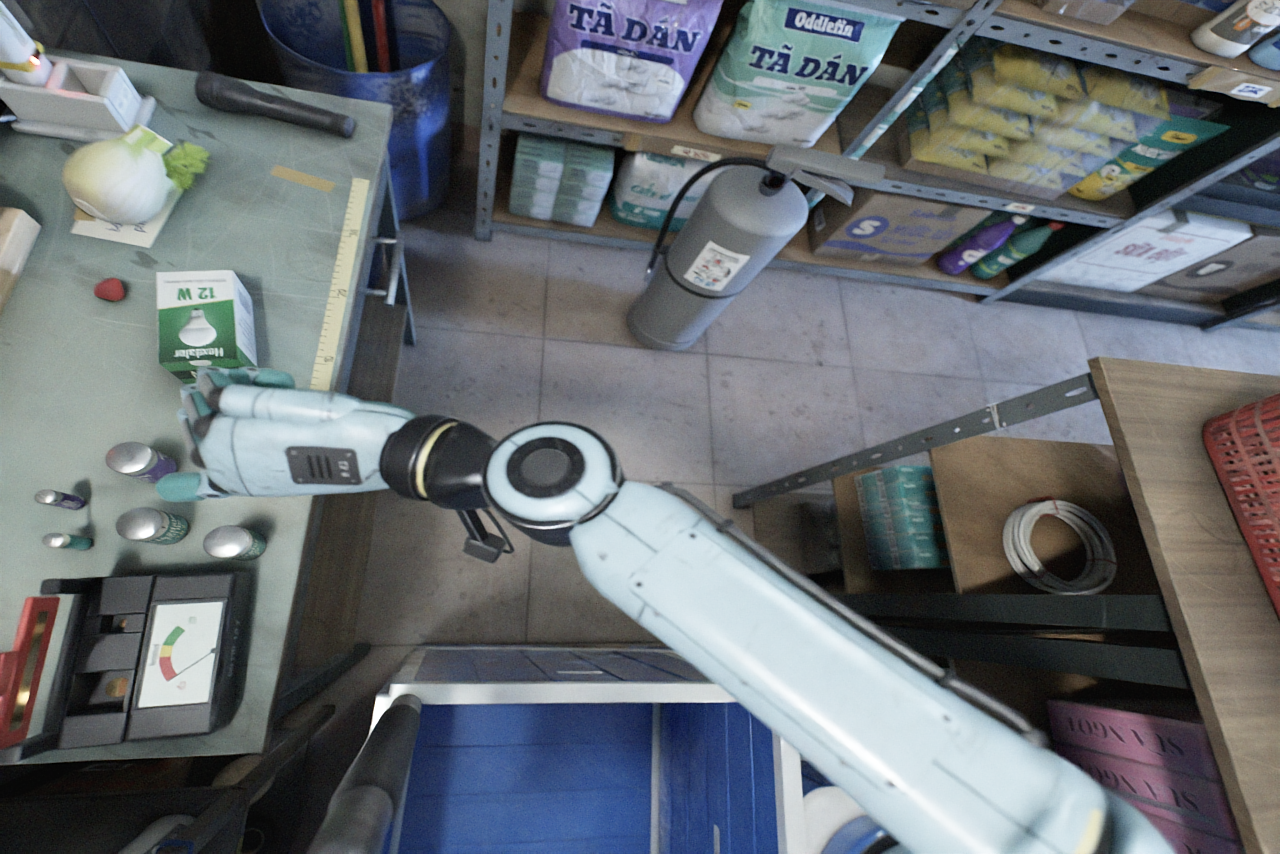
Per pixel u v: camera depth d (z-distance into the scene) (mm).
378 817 313
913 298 1986
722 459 1611
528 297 1661
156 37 985
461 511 417
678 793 1019
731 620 295
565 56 1159
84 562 545
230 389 354
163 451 593
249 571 571
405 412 380
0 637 512
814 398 1751
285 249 700
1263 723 545
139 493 575
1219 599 585
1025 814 245
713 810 887
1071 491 954
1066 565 900
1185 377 692
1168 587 585
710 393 1678
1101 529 897
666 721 1116
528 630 1346
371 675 1247
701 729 965
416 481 361
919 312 1969
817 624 292
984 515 900
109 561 549
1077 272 1952
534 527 327
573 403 1574
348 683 1233
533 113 1256
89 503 562
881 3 1012
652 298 1513
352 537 1116
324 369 658
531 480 328
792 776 723
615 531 321
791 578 316
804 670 281
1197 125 1356
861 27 1141
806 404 1737
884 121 1240
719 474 1593
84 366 605
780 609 295
